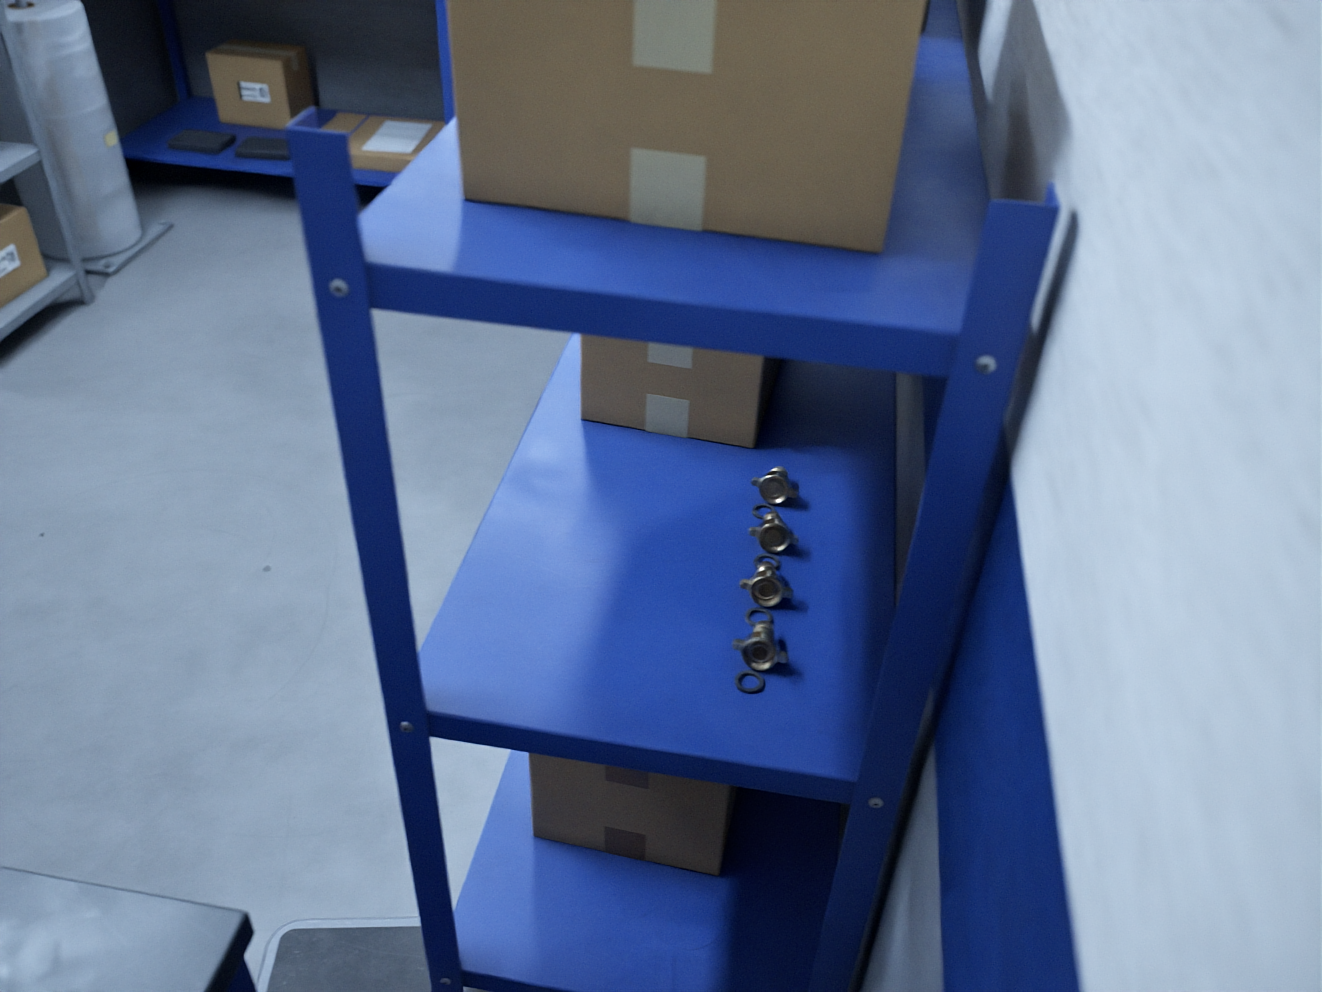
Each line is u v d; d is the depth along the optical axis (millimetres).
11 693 2210
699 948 1178
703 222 711
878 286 665
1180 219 415
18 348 3237
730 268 675
